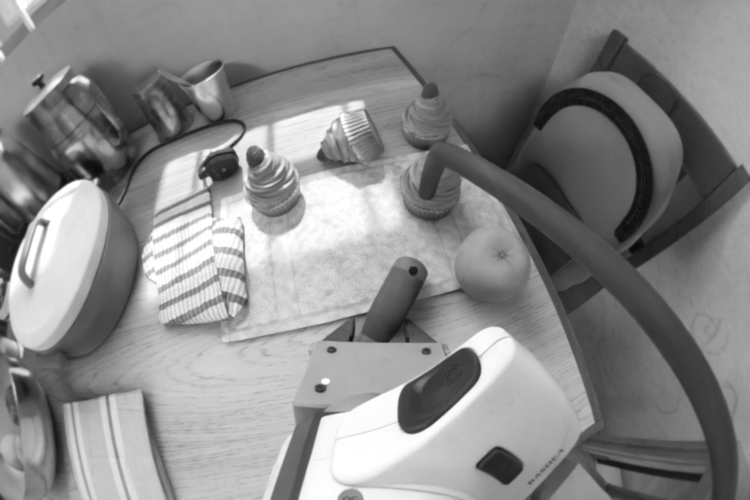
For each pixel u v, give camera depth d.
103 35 0.269
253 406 0.243
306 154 0.362
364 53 0.464
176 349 0.268
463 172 0.052
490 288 0.223
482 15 0.441
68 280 0.210
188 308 0.269
